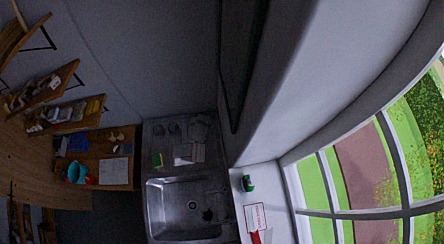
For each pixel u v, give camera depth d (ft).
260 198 2.045
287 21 0.409
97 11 1.124
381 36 0.331
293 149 1.849
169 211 3.254
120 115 3.219
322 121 1.105
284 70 0.520
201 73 2.611
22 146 1.554
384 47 0.382
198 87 2.936
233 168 2.267
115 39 1.589
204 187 3.631
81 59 1.605
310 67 0.501
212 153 3.246
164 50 2.016
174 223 3.109
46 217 2.861
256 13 0.533
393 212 0.423
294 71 0.514
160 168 3.011
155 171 2.969
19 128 1.499
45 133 1.844
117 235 3.978
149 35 1.724
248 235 1.762
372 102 0.677
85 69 1.798
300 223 1.740
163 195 3.446
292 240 1.689
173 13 1.535
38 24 0.561
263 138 1.178
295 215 1.809
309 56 0.448
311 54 0.440
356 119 0.841
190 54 2.193
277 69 0.556
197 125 3.428
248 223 1.854
